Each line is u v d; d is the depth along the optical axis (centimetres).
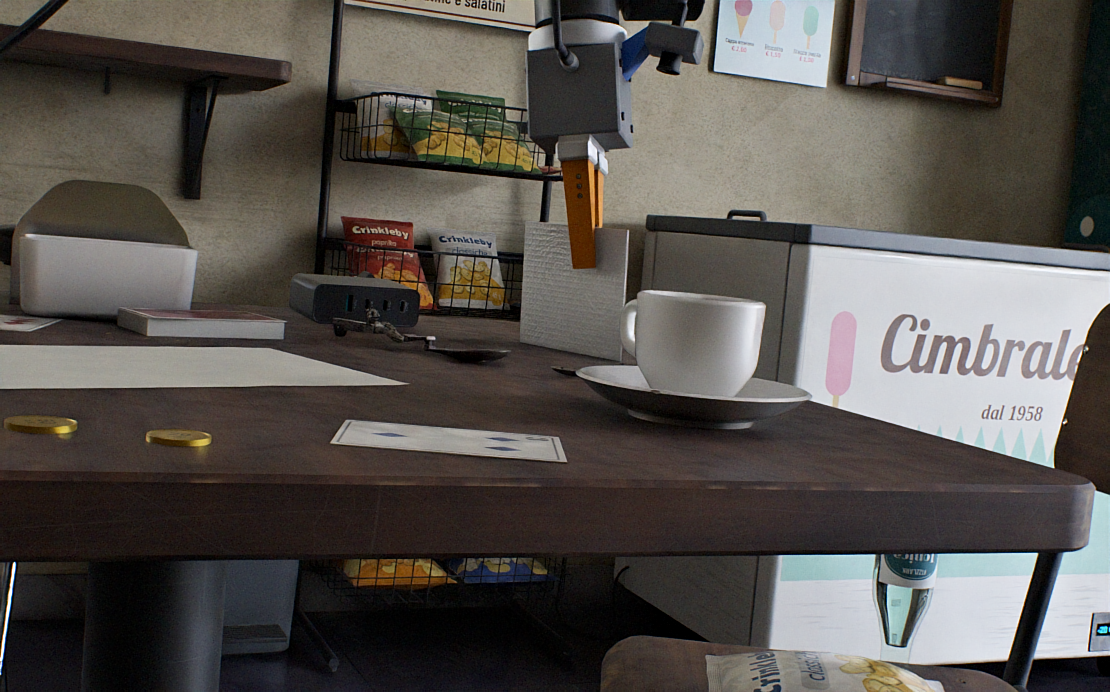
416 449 50.1
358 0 268.0
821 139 318.4
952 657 261.2
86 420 50.4
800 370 240.5
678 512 49.0
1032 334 259.7
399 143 254.2
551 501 47.1
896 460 58.5
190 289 89.2
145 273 87.5
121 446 46.0
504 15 279.9
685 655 126.0
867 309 244.5
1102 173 331.6
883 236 244.1
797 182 317.2
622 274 91.2
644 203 302.6
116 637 73.7
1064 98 344.7
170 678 74.3
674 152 304.0
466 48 282.8
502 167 258.3
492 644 272.2
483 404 64.5
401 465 47.1
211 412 54.9
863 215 325.3
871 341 245.6
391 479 45.0
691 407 61.1
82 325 84.0
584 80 91.4
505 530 46.5
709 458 54.5
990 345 256.1
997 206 340.4
